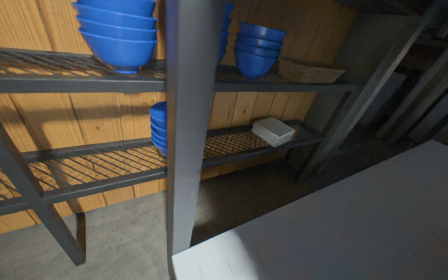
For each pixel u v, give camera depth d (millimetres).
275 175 969
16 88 230
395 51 639
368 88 710
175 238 329
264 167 1009
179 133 192
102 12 237
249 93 644
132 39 272
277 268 383
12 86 227
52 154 432
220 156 536
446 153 1080
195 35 143
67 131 437
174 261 359
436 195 706
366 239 482
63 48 348
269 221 474
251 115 722
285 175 984
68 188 362
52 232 391
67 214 581
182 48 144
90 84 265
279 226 467
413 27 602
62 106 403
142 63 313
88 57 357
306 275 382
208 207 731
